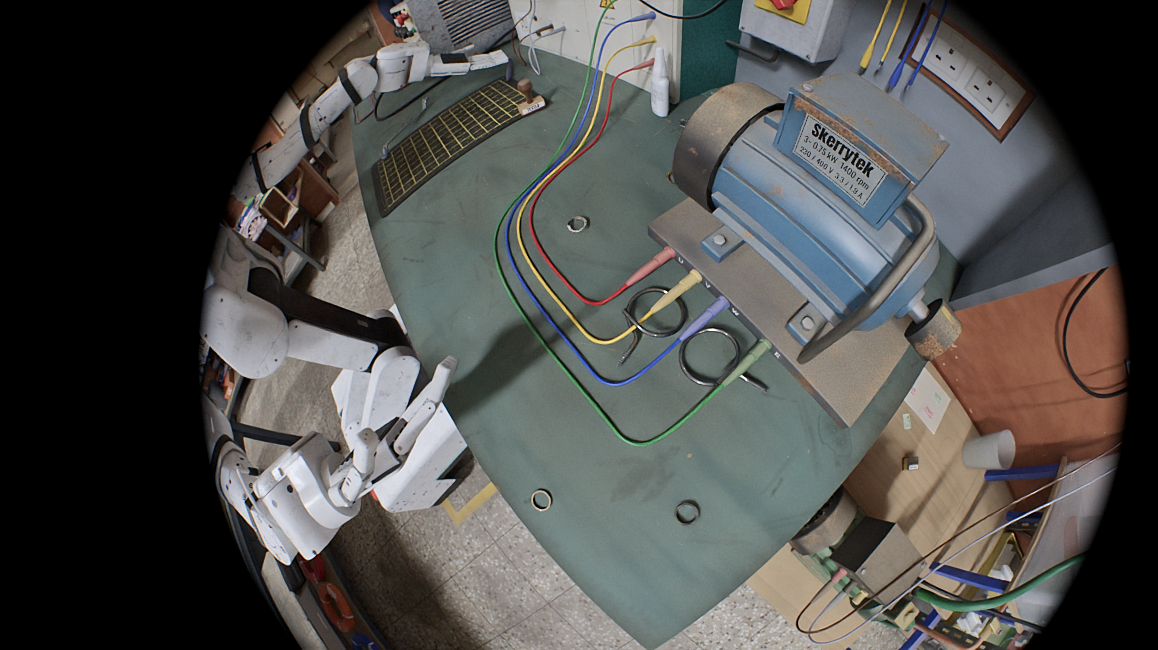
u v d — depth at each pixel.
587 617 0.968
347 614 0.679
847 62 0.296
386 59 0.280
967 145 0.247
